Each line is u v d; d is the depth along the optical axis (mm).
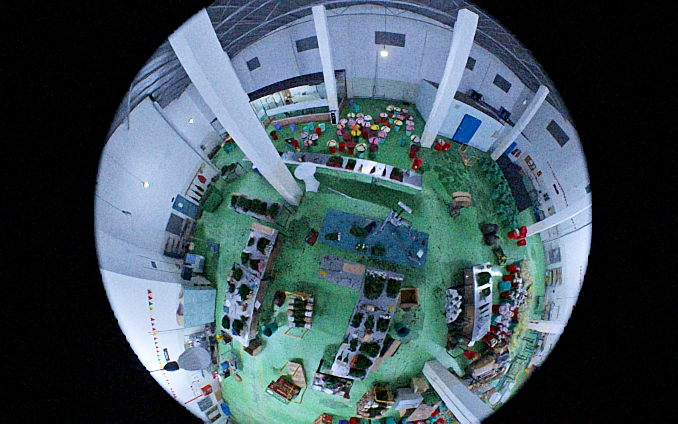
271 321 3332
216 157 8250
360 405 1355
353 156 5892
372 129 5999
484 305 2104
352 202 4906
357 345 2310
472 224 4024
